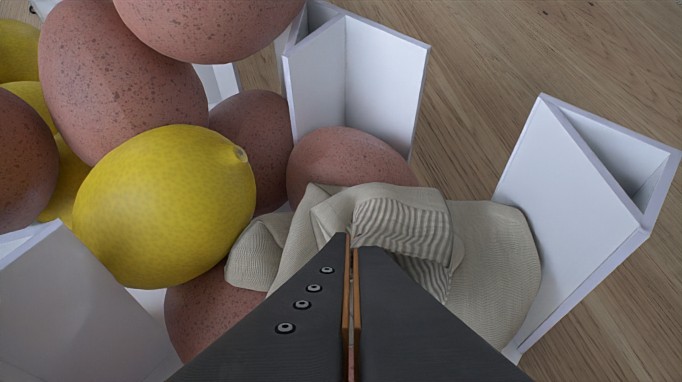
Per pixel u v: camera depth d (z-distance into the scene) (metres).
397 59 0.176
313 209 0.153
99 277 0.139
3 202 0.158
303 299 0.093
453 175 0.275
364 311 0.088
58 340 0.138
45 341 0.134
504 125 0.302
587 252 0.140
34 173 0.165
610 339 0.214
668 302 0.225
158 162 0.133
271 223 0.151
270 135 0.205
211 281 0.158
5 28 0.262
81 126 0.160
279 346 0.074
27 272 0.117
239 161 0.143
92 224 0.136
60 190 0.200
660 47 0.353
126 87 0.157
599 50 0.352
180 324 0.158
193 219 0.134
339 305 0.091
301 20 0.178
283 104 0.226
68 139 0.167
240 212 0.145
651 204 0.121
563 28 0.370
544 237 0.161
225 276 0.151
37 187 0.168
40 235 0.116
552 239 0.157
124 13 0.143
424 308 0.088
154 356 0.189
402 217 0.148
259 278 0.149
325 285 0.100
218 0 0.138
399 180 0.185
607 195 0.126
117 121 0.159
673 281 0.232
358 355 0.084
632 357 0.208
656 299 0.226
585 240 0.140
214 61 0.159
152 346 0.183
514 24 0.374
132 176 0.132
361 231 0.141
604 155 0.146
